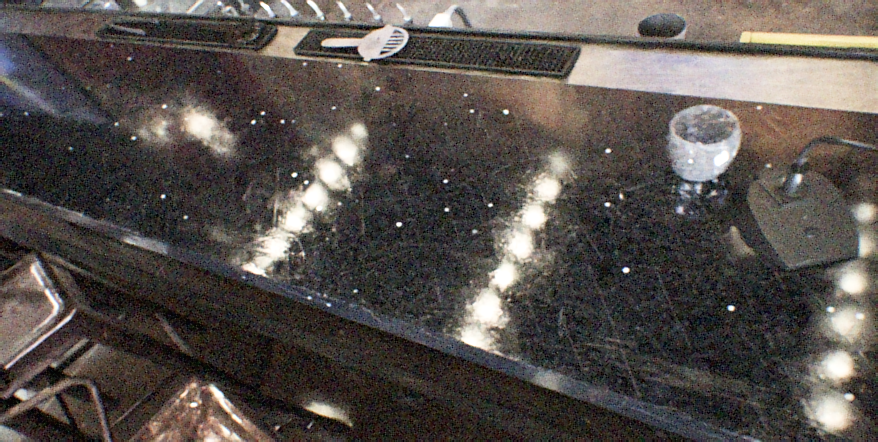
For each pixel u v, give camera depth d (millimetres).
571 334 672
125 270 2179
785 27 2332
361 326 1997
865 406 551
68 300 1408
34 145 1267
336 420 1725
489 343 693
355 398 1839
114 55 1433
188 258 984
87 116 1283
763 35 1163
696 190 747
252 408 1286
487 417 1480
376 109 1024
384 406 1796
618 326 663
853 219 641
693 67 901
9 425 1405
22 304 1451
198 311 2236
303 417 1498
